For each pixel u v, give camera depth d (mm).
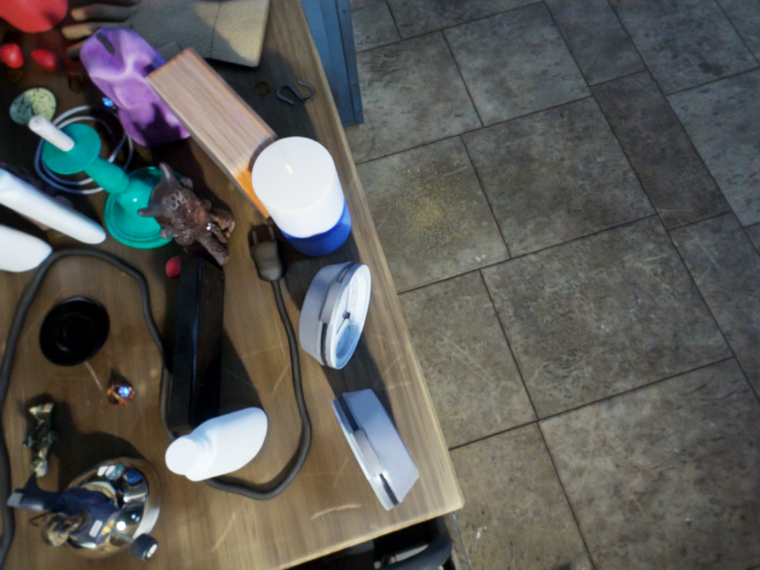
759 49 1557
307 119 502
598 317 1306
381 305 437
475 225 1402
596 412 1230
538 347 1286
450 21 1637
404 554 578
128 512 364
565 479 1184
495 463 1201
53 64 516
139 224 453
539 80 1551
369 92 1559
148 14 527
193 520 387
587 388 1249
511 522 1159
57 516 324
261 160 359
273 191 350
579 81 1544
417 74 1575
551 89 1538
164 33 516
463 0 1663
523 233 1389
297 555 377
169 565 378
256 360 425
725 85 1520
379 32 1633
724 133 1467
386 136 1506
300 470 396
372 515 384
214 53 516
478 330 1306
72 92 522
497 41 1605
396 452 312
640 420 1221
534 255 1367
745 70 1537
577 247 1370
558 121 1501
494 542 1147
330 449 400
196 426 362
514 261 1364
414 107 1536
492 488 1184
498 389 1256
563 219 1398
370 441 307
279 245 443
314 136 495
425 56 1596
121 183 407
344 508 386
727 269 1335
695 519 1149
